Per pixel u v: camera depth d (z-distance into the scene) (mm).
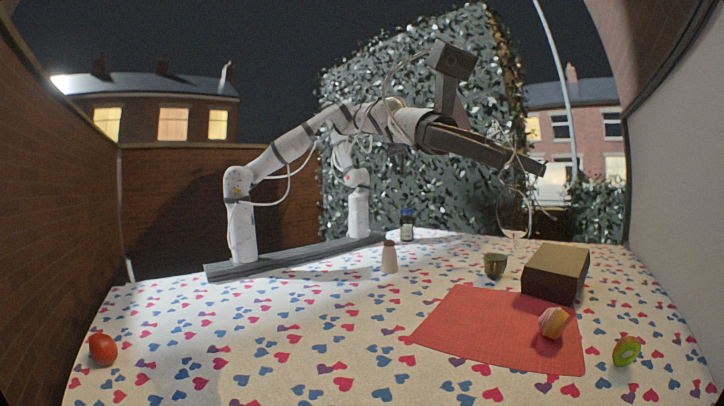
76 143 769
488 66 1360
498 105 1358
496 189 1432
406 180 1993
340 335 405
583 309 323
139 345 247
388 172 2135
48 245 404
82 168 901
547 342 275
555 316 279
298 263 839
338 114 714
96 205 1182
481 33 1340
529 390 191
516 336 322
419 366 302
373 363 320
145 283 511
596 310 297
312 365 313
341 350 357
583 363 187
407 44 1844
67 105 552
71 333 393
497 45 1365
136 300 399
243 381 252
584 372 169
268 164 734
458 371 275
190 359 267
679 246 169
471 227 1582
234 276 666
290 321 450
